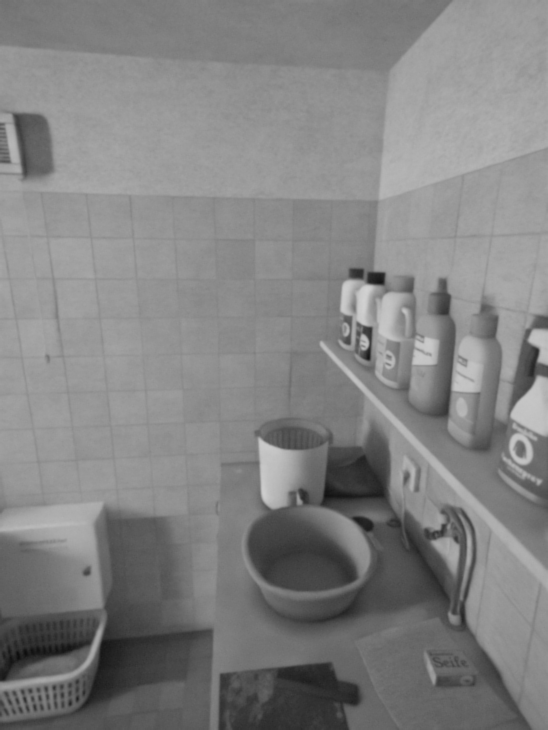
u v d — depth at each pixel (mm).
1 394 1648
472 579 1031
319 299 1687
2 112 1411
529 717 853
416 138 1293
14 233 1504
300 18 1165
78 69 1402
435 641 1016
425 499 1267
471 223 1002
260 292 1653
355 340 1393
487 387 741
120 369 1672
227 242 1590
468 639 1024
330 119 1523
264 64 1452
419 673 941
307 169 1558
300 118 1511
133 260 1570
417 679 929
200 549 1931
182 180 1521
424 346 920
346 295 1508
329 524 1294
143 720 1673
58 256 1539
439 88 1153
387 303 1109
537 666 824
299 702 878
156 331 1648
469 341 761
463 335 1042
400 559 1275
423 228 1245
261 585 1015
